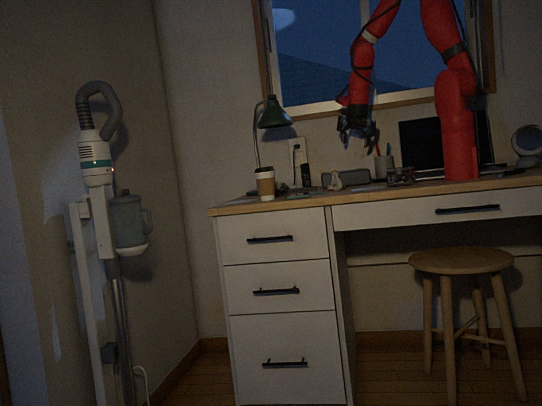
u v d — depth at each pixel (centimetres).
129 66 167.8
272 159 191.1
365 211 131.3
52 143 122.3
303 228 135.3
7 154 107.8
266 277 139.0
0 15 110.1
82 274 122.3
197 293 203.7
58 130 125.2
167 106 196.8
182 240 197.7
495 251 149.5
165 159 189.2
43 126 119.7
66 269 122.6
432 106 177.2
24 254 109.7
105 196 119.8
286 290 134.4
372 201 131.2
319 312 136.9
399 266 185.7
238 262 140.2
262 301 140.0
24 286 110.5
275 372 141.5
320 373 138.8
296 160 188.4
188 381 179.1
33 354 111.9
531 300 177.7
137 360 152.9
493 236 173.4
